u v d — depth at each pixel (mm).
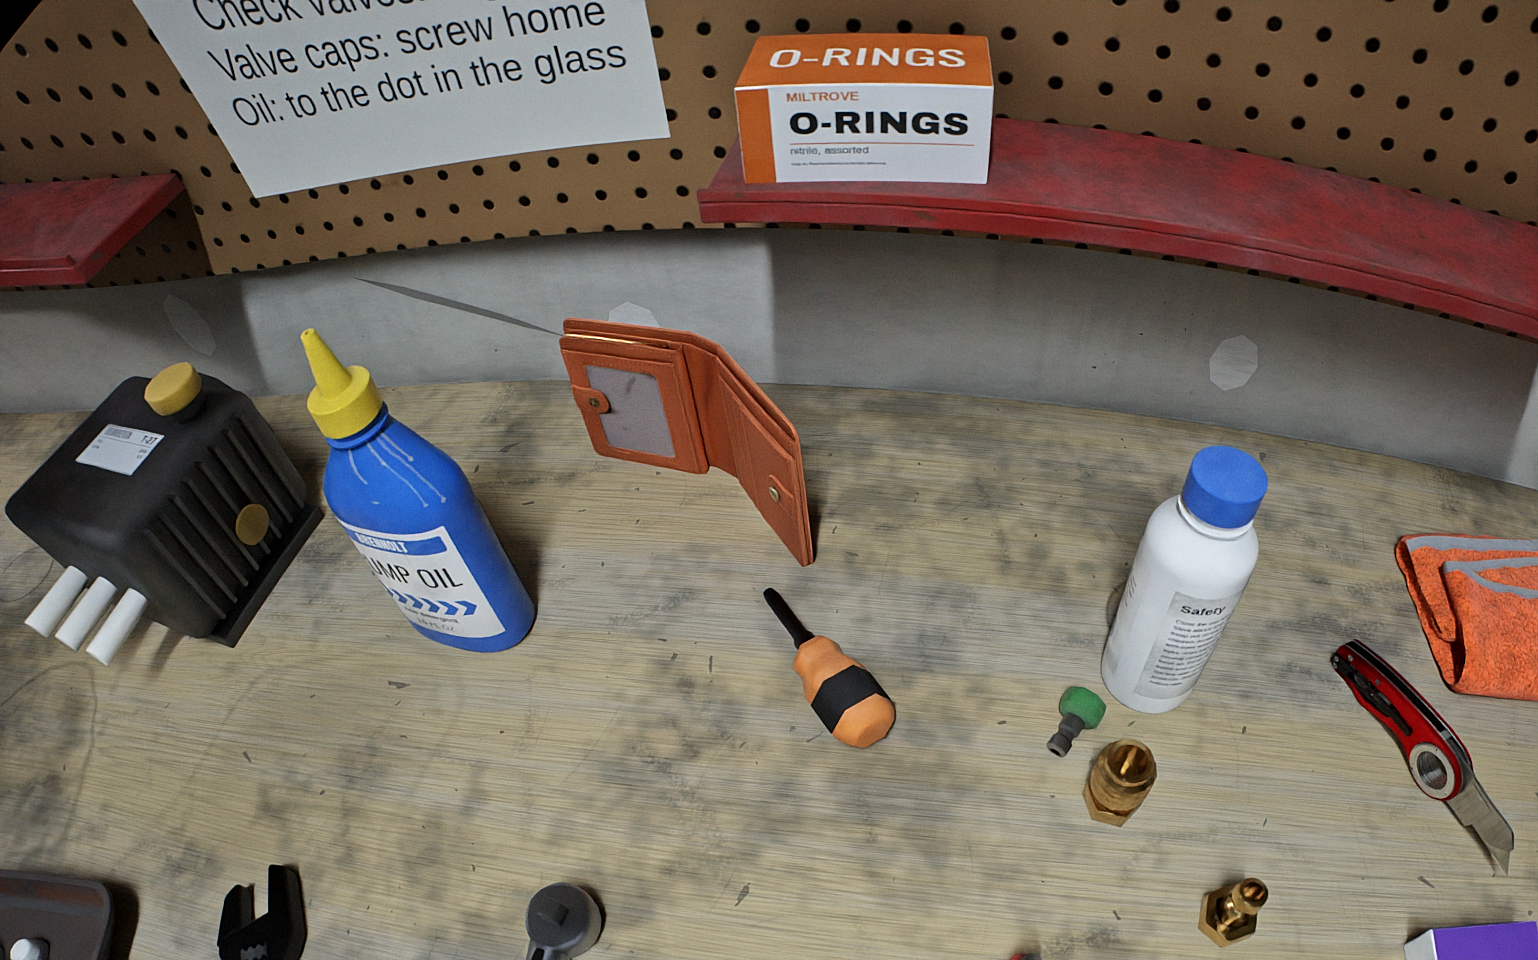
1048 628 522
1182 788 477
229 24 352
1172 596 406
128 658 510
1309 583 542
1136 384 588
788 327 575
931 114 337
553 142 427
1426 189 395
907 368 599
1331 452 598
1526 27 310
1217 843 462
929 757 483
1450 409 554
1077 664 511
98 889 402
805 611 525
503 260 528
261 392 633
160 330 566
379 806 464
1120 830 465
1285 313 515
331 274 530
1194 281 507
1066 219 356
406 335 586
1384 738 492
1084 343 563
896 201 356
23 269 378
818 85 325
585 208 470
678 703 496
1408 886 451
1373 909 445
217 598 495
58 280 384
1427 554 523
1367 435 592
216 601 495
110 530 410
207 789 466
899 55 341
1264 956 434
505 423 601
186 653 512
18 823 450
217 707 493
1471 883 451
